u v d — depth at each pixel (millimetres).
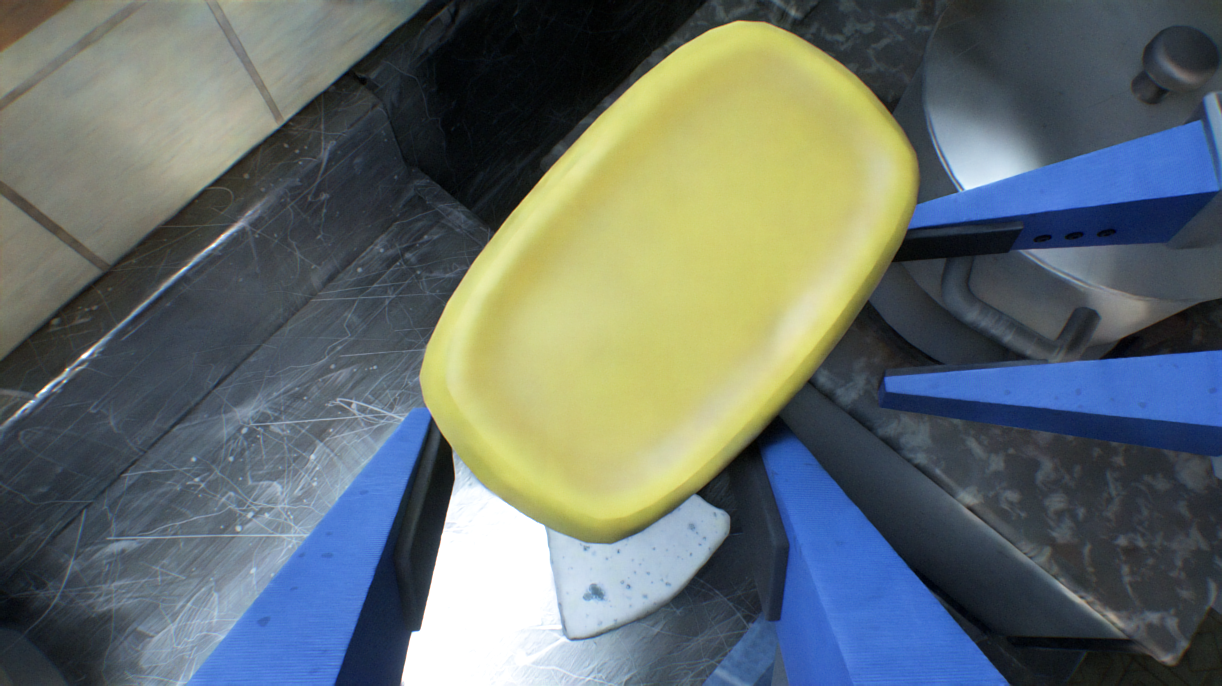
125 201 342
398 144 431
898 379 170
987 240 181
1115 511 441
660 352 98
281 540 418
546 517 100
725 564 426
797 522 99
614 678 406
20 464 357
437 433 121
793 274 100
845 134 101
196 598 407
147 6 291
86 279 353
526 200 100
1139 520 440
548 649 408
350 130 391
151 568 410
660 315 98
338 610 85
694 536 363
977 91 360
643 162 100
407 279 468
